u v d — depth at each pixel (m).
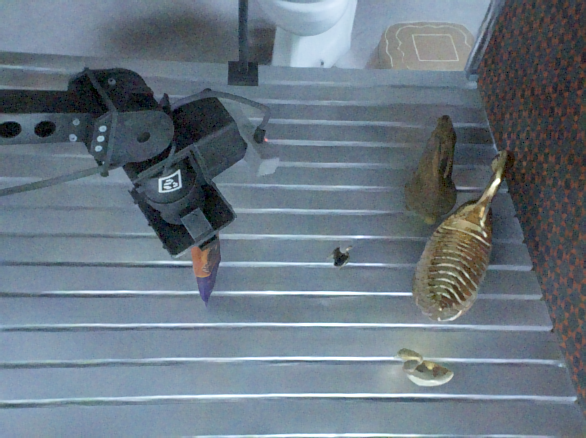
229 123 0.609
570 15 0.900
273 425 0.805
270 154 0.671
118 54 2.517
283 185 1.048
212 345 0.864
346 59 2.610
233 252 0.959
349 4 2.468
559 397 0.860
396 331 0.898
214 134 0.606
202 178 0.679
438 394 0.847
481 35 1.173
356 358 0.869
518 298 0.959
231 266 0.957
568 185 0.887
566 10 0.912
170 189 0.635
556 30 0.937
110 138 0.532
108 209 1.000
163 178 0.615
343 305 0.917
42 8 2.641
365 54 2.638
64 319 0.872
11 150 1.046
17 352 0.840
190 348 0.859
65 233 0.960
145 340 0.862
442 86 1.230
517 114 1.053
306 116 1.150
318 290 0.929
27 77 1.150
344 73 1.228
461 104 1.199
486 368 0.876
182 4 2.741
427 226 1.017
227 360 0.859
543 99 0.966
